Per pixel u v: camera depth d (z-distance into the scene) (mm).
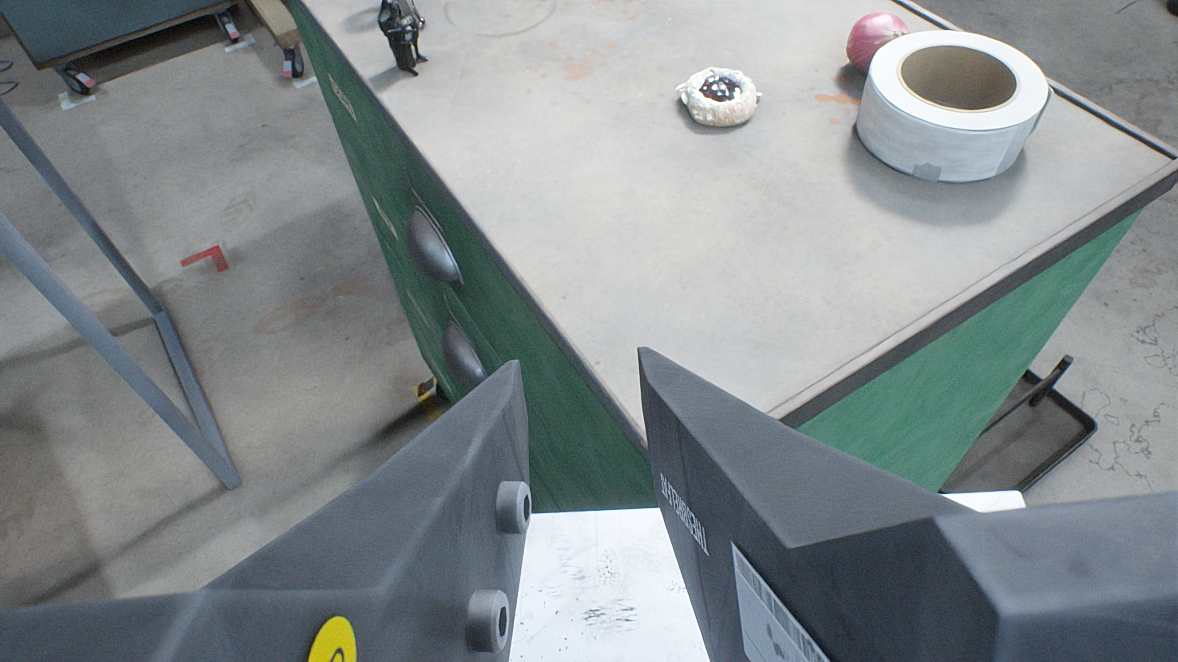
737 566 68
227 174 1905
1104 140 551
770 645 62
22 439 1457
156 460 1411
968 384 644
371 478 75
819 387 433
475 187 559
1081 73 1958
